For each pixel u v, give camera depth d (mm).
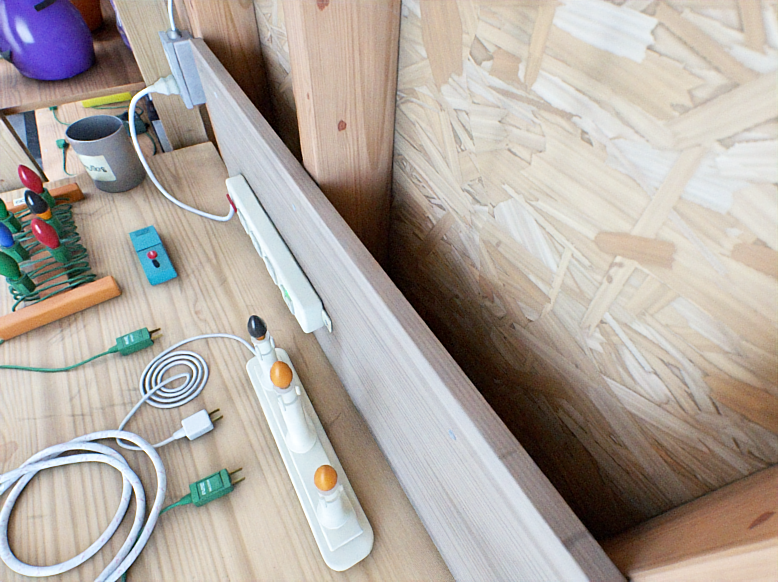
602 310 282
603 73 221
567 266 294
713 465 253
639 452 301
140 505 495
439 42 320
